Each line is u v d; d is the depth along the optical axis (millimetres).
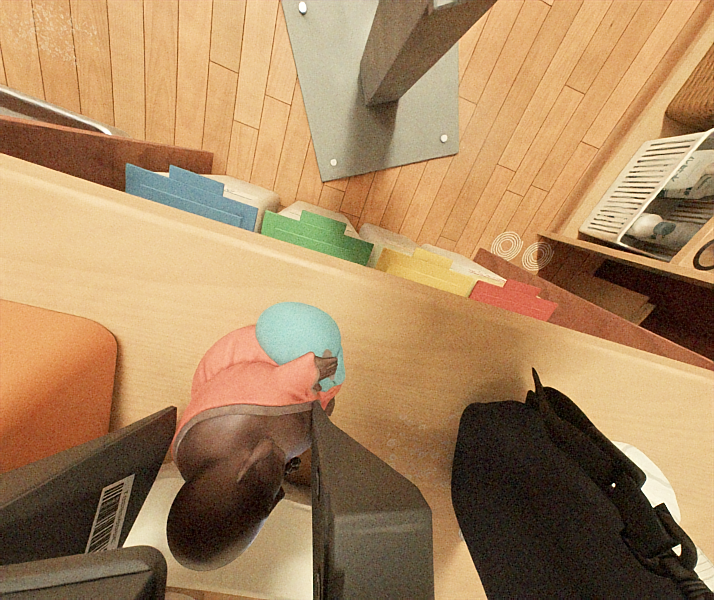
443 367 176
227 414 108
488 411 165
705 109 738
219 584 224
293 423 119
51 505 71
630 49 831
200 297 143
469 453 169
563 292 679
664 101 804
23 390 105
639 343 518
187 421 112
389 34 474
